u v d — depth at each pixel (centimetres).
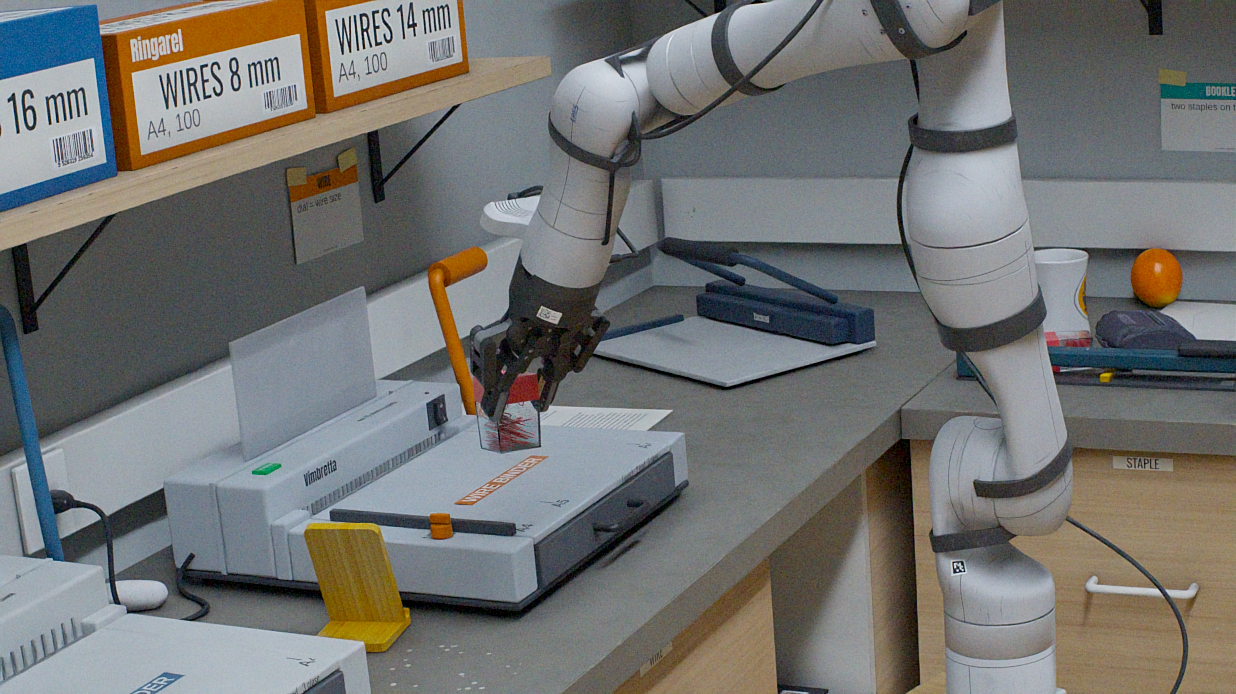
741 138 339.1
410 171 285.2
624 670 204.0
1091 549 267.7
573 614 211.2
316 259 266.6
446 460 239.1
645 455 234.8
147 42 206.0
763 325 308.8
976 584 174.8
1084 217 314.5
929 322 313.2
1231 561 260.0
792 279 296.8
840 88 329.7
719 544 227.6
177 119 210.7
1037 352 167.6
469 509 221.5
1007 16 315.2
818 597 280.6
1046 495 170.9
